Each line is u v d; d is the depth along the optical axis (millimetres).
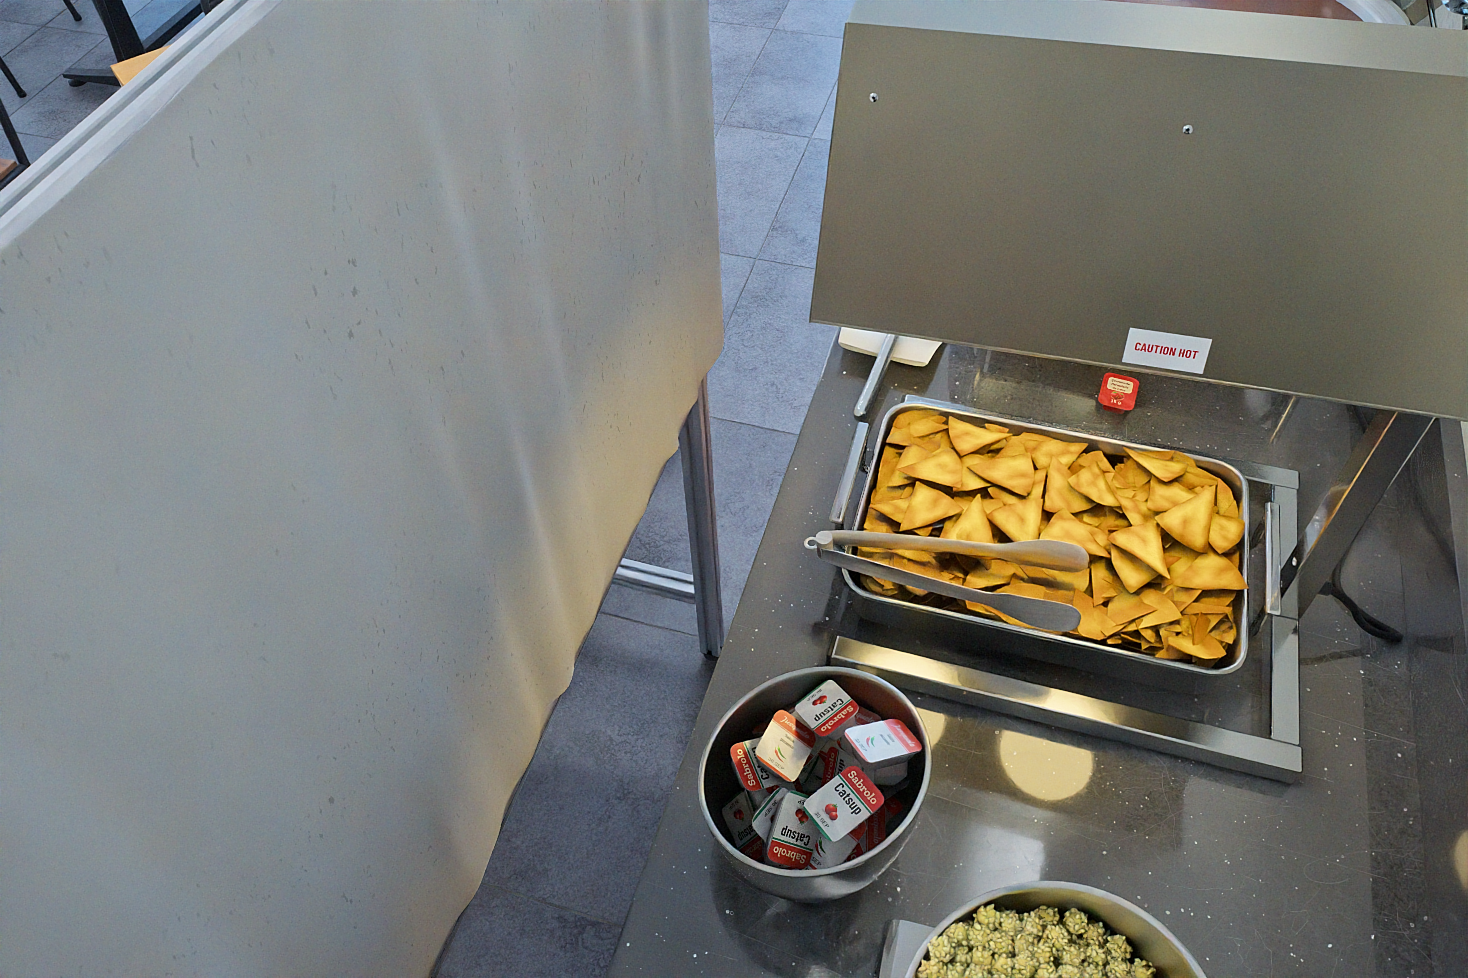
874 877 814
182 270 517
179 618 575
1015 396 1218
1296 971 837
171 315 518
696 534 1803
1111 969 653
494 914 1817
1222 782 933
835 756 840
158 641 561
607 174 1000
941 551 995
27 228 436
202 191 521
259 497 612
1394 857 888
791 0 3659
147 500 536
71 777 527
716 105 3281
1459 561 946
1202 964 842
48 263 449
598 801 1935
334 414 669
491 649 974
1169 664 932
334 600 706
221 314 549
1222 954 846
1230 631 956
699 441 1617
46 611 486
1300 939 851
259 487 610
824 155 3109
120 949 578
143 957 597
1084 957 660
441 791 927
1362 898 869
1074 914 674
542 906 1823
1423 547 1020
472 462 873
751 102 3286
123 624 534
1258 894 874
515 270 859
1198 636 952
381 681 788
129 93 497
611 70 964
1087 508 1030
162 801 597
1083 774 941
